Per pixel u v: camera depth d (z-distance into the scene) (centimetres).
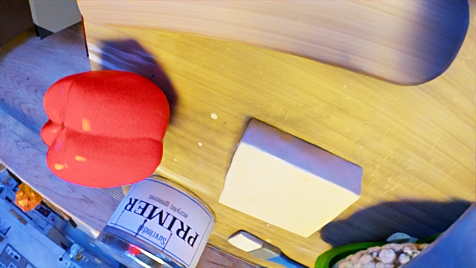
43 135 13.1
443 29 6.0
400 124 13.7
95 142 12.6
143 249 23.2
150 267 22.7
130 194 28.5
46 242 241.7
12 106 49.5
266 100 16.2
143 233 24.4
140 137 14.9
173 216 26.6
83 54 66.9
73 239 202.3
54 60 62.5
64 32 71.6
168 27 9.7
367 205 20.2
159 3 8.9
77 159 12.2
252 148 16.0
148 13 9.4
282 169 16.4
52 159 12.7
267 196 19.4
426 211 18.1
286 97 15.5
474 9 7.6
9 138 44.1
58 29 59.4
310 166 16.2
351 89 13.5
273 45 8.8
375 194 18.9
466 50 9.1
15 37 64.8
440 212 17.5
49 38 68.1
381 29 7.0
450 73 10.3
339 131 15.9
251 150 16.1
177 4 8.8
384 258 15.7
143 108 14.7
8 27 53.9
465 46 9.0
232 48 14.3
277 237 30.5
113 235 23.9
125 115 13.6
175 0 8.7
